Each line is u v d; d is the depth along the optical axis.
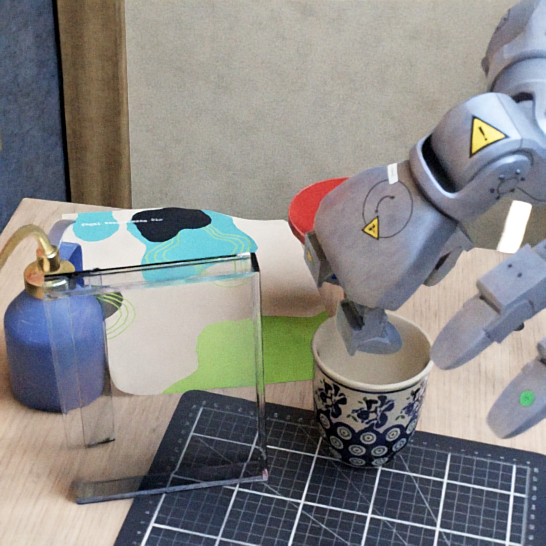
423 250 0.740
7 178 1.467
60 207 1.201
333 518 0.864
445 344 0.644
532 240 1.676
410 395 0.856
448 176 0.732
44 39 1.534
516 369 1.015
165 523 0.855
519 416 0.595
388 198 0.750
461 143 0.712
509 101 0.725
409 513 0.871
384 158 1.639
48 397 0.940
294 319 1.061
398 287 0.751
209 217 1.195
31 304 0.916
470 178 0.714
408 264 0.741
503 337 0.639
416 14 1.517
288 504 0.874
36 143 1.540
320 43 1.559
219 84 1.614
